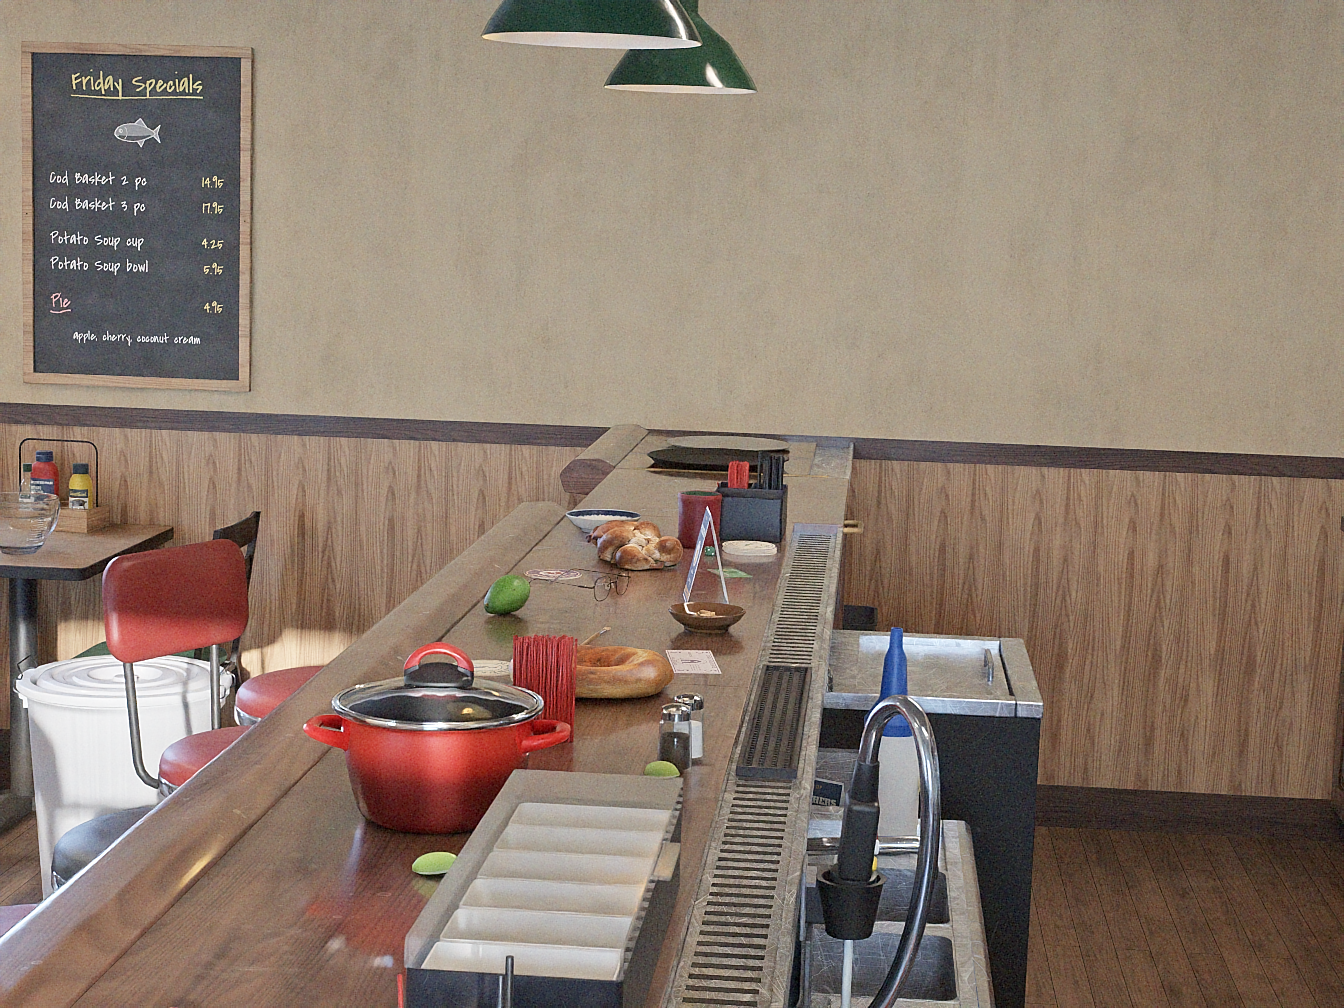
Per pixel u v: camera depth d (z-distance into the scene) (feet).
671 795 8.247
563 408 20.804
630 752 8.861
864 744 7.458
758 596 12.416
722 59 13.068
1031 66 20.028
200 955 6.379
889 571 20.743
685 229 20.487
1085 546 20.556
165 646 13.079
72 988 6.022
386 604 21.199
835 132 20.254
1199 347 20.229
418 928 6.675
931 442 20.529
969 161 20.186
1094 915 18.329
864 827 7.502
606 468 18.001
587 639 10.989
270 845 7.460
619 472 17.715
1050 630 20.687
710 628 11.296
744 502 14.344
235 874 7.135
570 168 20.504
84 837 11.051
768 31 20.186
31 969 6.016
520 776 7.740
